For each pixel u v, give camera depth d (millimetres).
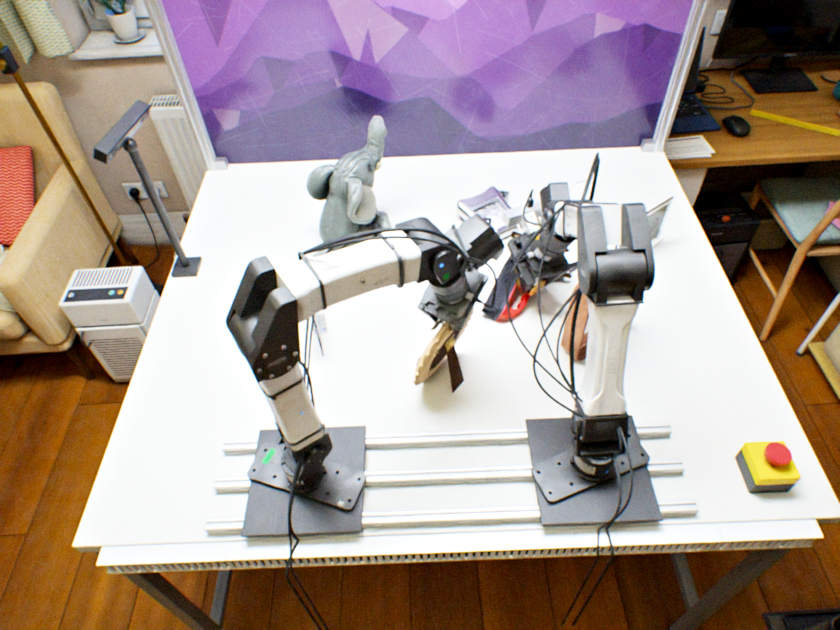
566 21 1422
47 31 1953
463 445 1093
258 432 1124
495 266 1395
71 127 2231
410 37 1441
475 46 1462
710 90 2177
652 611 1717
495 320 1281
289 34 1428
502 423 1120
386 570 1816
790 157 1900
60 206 2122
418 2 1381
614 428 927
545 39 1454
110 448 1112
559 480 1004
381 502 1027
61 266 2102
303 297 702
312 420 887
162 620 1743
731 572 1300
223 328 1296
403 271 775
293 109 1576
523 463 1066
